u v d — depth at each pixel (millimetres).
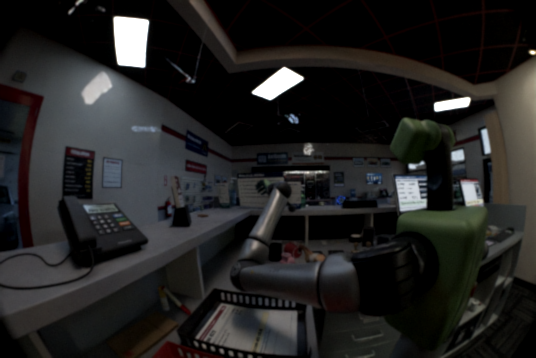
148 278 464
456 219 162
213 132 6471
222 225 753
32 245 696
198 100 3893
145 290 435
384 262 176
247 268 390
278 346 327
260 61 1504
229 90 3580
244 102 4213
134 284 394
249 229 1478
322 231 1396
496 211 682
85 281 145
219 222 777
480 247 150
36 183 888
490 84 813
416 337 173
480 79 903
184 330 327
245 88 3540
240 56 1522
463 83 1133
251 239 480
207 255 945
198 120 5172
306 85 3406
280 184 614
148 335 287
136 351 214
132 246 304
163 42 1804
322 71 2856
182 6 718
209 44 1192
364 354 487
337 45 1375
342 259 238
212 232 647
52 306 63
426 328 153
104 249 231
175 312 437
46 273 99
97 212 305
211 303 502
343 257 242
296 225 1432
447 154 238
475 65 768
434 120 3992
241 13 1023
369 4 773
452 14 421
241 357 284
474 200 858
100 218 293
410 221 243
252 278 357
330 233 1384
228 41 1324
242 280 378
